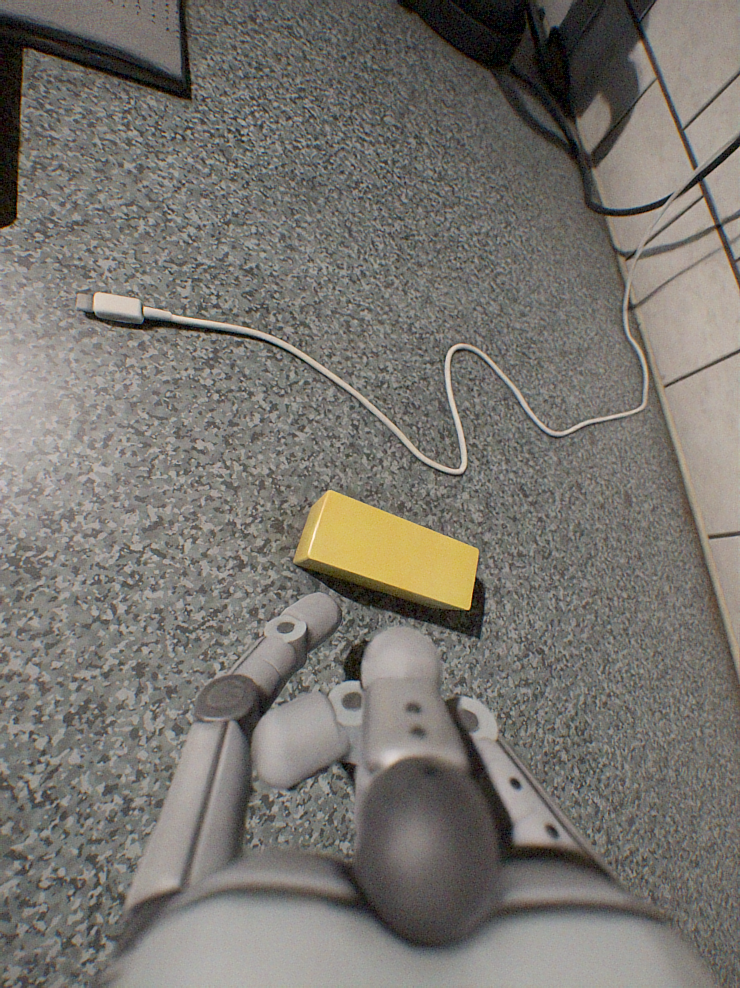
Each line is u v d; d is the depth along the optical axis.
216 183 0.206
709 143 0.314
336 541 0.153
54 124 0.176
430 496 0.217
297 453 0.189
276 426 0.188
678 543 0.312
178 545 0.157
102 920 0.121
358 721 0.085
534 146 0.372
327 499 0.156
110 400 0.159
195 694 0.147
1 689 0.125
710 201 0.316
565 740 0.217
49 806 0.123
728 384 0.308
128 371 0.165
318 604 0.125
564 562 0.250
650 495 0.311
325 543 0.151
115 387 0.161
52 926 0.116
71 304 0.161
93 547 0.145
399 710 0.055
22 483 0.140
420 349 0.241
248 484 0.175
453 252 0.278
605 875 0.059
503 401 0.262
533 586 0.234
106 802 0.129
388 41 0.310
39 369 0.151
